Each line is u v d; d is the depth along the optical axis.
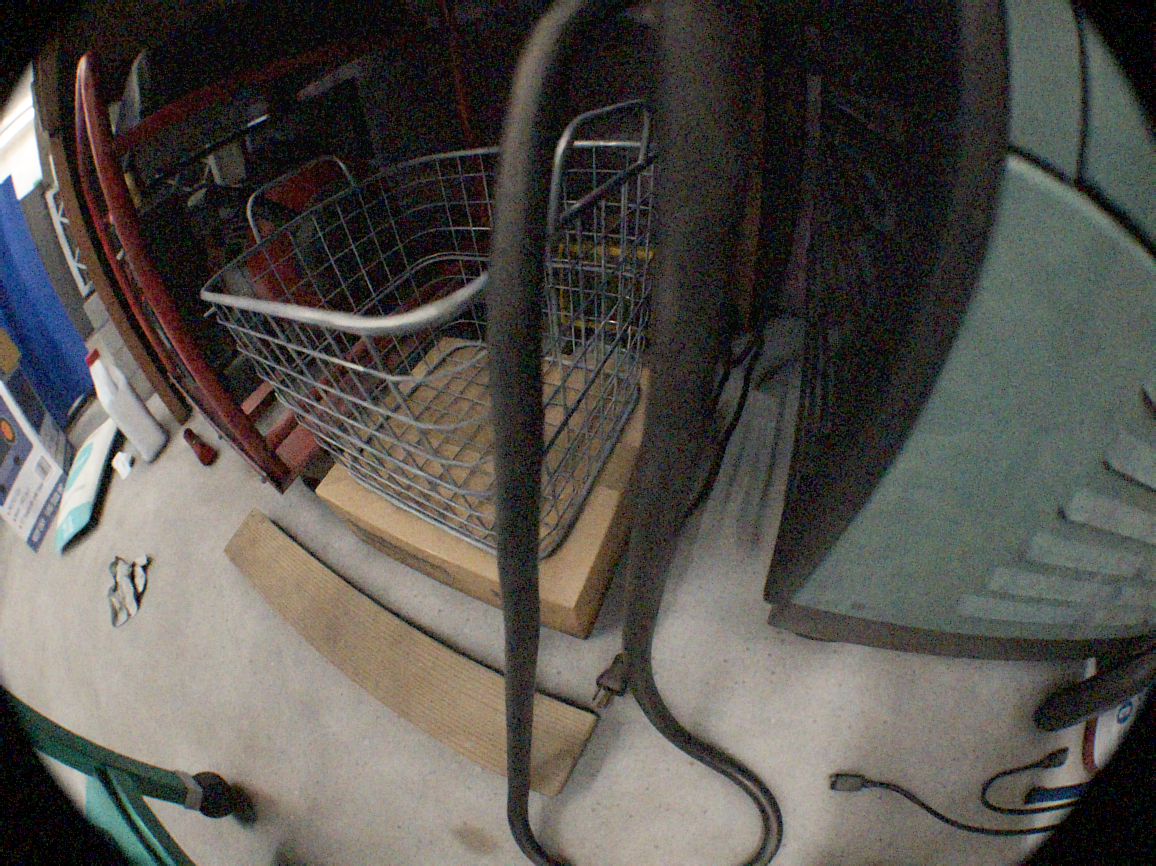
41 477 0.456
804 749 0.247
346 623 0.353
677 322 0.085
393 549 0.400
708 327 0.084
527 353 0.128
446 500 0.255
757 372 0.599
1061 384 0.052
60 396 0.759
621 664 0.327
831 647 0.314
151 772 0.105
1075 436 0.054
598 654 0.355
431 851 0.202
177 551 0.453
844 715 0.259
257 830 0.167
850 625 0.191
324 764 0.261
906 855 0.104
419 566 0.404
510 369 0.128
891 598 0.141
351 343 0.797
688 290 0.079
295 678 0.333
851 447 0.108
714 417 0.548
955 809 0.116
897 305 0.083
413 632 0.347
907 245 0.076
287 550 0.418
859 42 0.100
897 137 0.072
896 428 0.088
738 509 0.448
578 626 0.328
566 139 0.140
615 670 0.323
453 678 0.314
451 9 0.387
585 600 0.317
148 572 0.417
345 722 0.302
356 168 0.437
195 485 0.558
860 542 0.127
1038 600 0.090
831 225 0.214
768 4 0.067
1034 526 0.077
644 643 0.197
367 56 0.618
